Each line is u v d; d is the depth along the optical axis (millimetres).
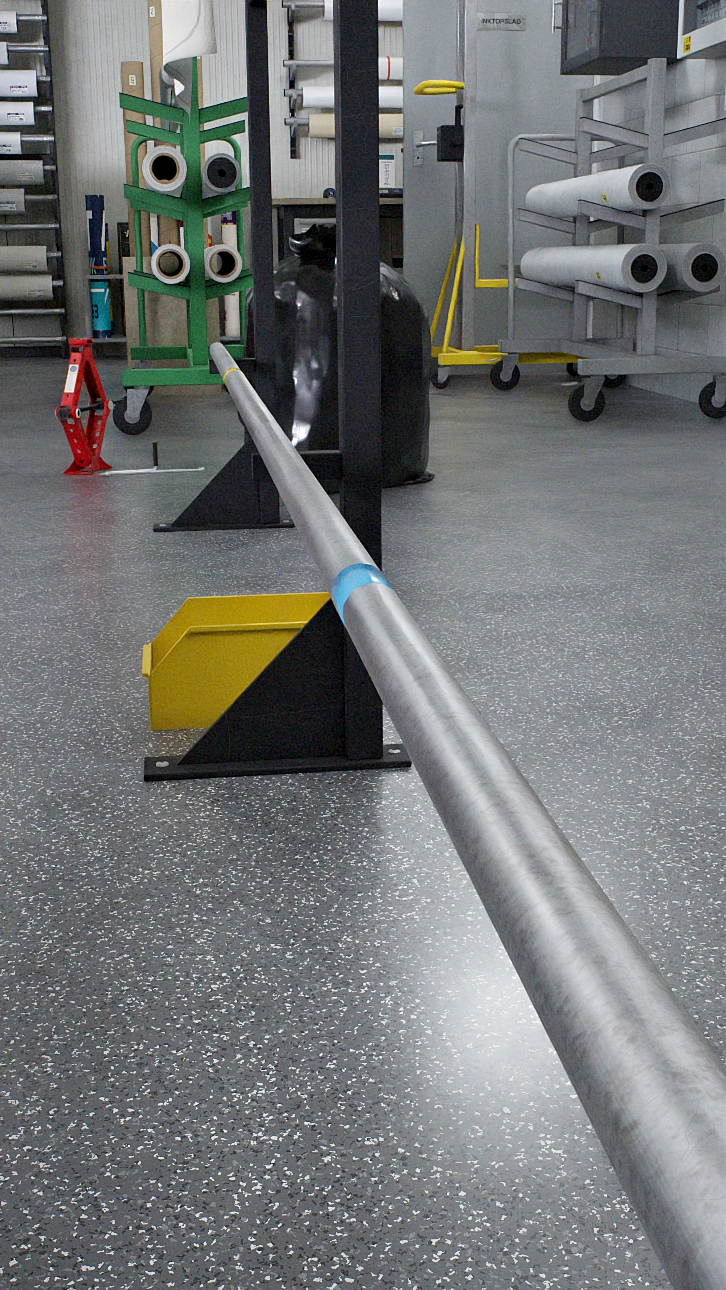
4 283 7979
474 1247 812
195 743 1567
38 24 7967
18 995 1095
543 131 6482
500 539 2840
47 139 7864
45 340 8129
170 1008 1074
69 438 3719
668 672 1925
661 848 1355
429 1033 1036
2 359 8181
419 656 609
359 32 1388
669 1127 284
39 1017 1063
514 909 390
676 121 5472
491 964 1136
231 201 4600
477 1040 1026
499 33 6351
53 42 8000
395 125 8118
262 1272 794
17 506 3277
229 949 1165
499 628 2161
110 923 1213
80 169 8186
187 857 1345
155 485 3562
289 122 8082
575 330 5772
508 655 2015
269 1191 862
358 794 1499
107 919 1220
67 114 8103
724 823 1413
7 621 2232
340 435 1505
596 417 4830
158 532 2948
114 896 1264
